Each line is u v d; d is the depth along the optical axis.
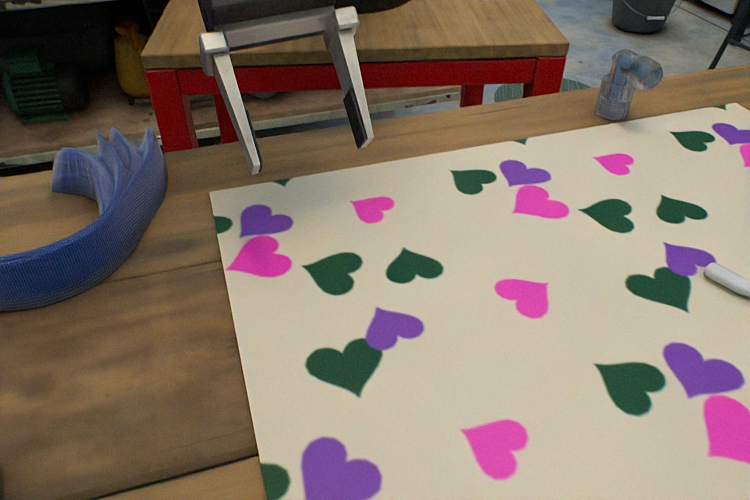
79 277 0.374
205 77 0.653
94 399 0.321
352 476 0.286
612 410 0.313
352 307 0.369
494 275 0.391
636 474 0.286
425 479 0.285
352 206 0.448
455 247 0.412
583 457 0.293
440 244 0.415
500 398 0.319
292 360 0.338
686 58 2.763
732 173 0.480
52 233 0.427
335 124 2.305
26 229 0.431
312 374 0.331
